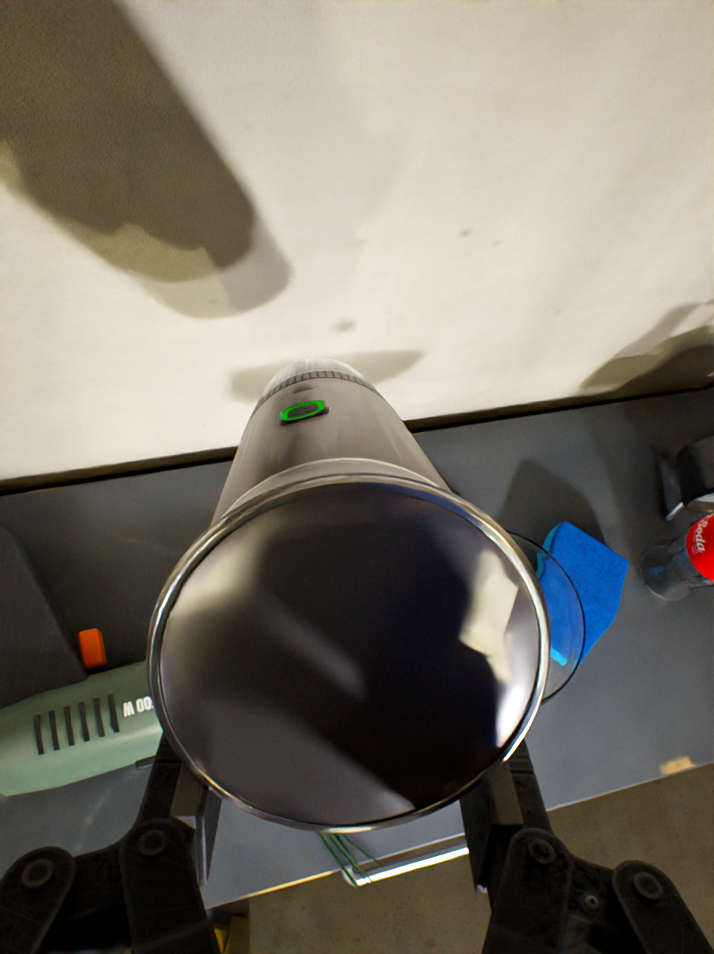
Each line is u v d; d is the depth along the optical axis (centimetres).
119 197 30.7
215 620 13.0
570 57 29.1
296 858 48.3
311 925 126.1
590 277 46.2
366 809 14.6
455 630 13.5
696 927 12.1
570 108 31.7
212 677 13.3
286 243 36.1
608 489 62.3
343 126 29.8
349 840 48.6
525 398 63.9
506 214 38.0
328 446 16.3
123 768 48.7
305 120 29.1
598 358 59.1
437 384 56.7
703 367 66.7
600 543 57.3
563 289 46.9
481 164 33.9
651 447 64.5
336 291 41.2
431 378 55.4
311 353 47.4
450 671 13.8
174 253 34.9
